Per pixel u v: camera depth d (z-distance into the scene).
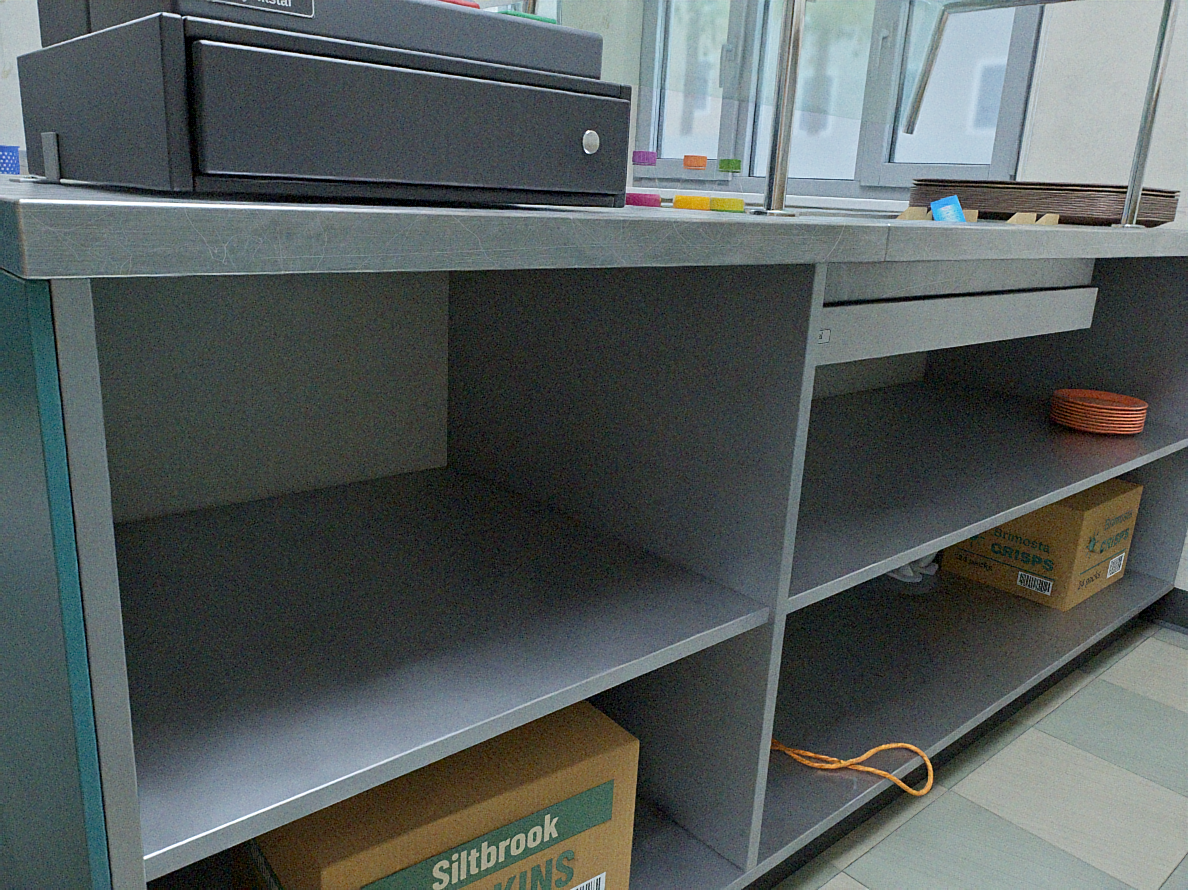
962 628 1.808
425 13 0.664
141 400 1.171
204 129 0.552
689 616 1.000
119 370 1.146
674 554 1.138
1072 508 1.865
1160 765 1.620
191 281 1.177
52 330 0.493
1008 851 1.382
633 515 1.184
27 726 0.687
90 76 0.652
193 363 1.203
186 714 0.772
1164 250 1.522
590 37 0.765
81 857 0.591
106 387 1.140
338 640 0.908
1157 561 2.109
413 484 1.383
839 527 1.298
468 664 0.876
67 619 0.532
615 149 0.763
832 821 1.242
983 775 1.564
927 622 1.826
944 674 1.627
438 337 1.441
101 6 0.659
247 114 0.565
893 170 2.586
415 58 0.645
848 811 1.267
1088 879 1.332
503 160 0.694
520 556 1.137
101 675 0.553
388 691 0.822
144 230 0.497
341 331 1.330
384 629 0.935
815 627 1.779
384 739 0.752
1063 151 2.198
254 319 1.242
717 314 1.033
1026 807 1.486
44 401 0.498
